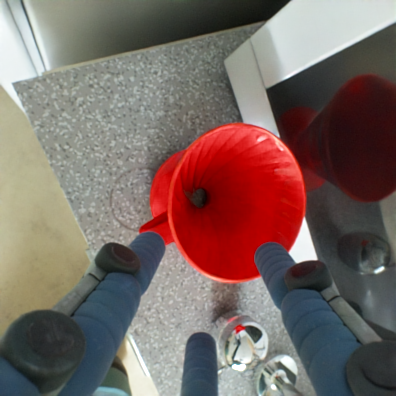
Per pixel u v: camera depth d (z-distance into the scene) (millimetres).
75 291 72
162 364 282
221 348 261
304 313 76
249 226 245
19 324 51
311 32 182
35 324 52
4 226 990
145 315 273
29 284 1027
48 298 1053
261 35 220
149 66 265
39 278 1039
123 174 259
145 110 265
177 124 278
